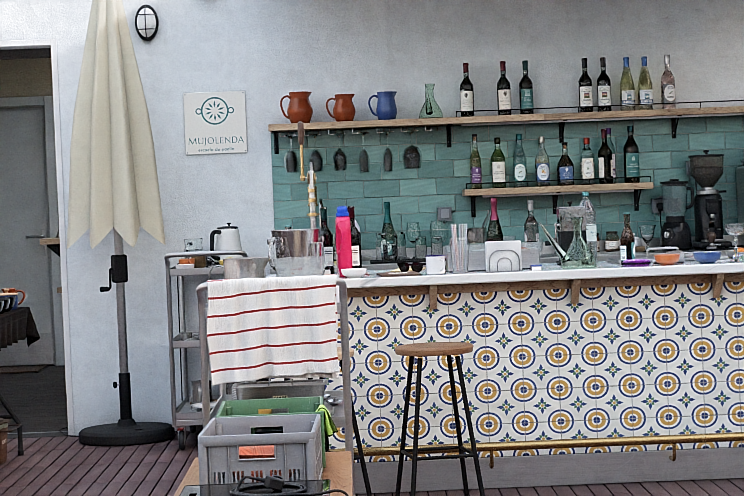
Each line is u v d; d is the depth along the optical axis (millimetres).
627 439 7766
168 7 10172
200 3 10174
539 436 7876
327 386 7856
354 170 10203
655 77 10227
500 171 10076
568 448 7880
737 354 7880
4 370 14317
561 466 7874
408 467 7864
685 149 10229
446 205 10216
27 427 10694
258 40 10186
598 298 7864
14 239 14731
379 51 10198
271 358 5866
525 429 7876
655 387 7878
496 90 10215
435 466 7866
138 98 9827
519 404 7871
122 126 9714
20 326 9412
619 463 7878
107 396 10228
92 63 9829
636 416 7881
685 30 10222
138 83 9833
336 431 5199
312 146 10195
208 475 4734
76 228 9804
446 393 7866
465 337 7859
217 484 4628
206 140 10187
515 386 7869
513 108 10219
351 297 7848
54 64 10167
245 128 10189
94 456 9363
